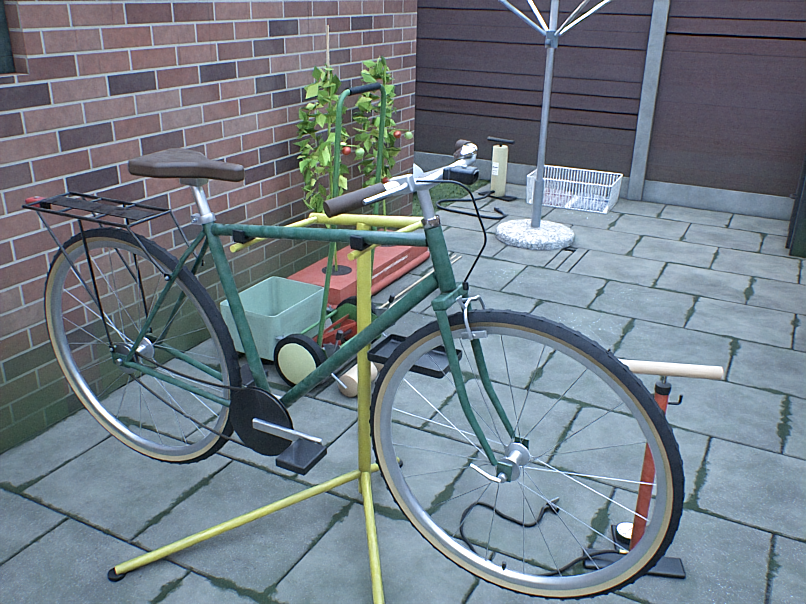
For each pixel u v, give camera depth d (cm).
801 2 468.1
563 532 213.9
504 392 287.3
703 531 215.5
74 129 245.5
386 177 390.1
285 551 204.7
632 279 402.5
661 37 508.1
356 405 276.3
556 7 413.7
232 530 212.1
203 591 190.6
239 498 225.3
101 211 189.1
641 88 527.8
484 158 599.1
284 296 327.4
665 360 314.9
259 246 346.2
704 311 364.0
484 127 590.4
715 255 441.4
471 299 151.0
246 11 307.8
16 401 245.9
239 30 306.3
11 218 231.6
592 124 551.6
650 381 297.6
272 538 209.4
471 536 211.7
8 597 187.5
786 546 210.4
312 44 352.4
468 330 149.6
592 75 540.0
